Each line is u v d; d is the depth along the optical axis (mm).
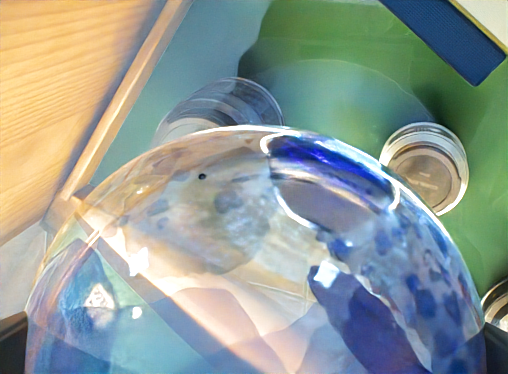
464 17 132
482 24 132
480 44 132
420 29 134
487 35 132
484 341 108
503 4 128
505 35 129
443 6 132
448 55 134
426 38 134
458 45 133
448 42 134
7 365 99
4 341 98
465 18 132
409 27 135
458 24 132
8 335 100
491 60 133
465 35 133
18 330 103
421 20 134
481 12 129
